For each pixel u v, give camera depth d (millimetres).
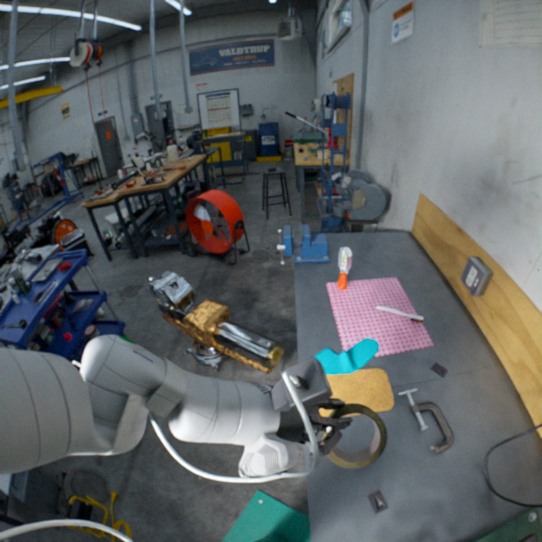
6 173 4113
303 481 1102
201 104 4332
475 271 793
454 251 991
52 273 1174
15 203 3844
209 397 212
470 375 677
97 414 136
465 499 394
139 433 163
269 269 2610
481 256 817
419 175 1264
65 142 5514
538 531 235
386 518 390
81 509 591
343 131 1876
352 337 815
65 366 105
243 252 2832
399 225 1607
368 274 1086
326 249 1149
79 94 4717
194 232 2688
